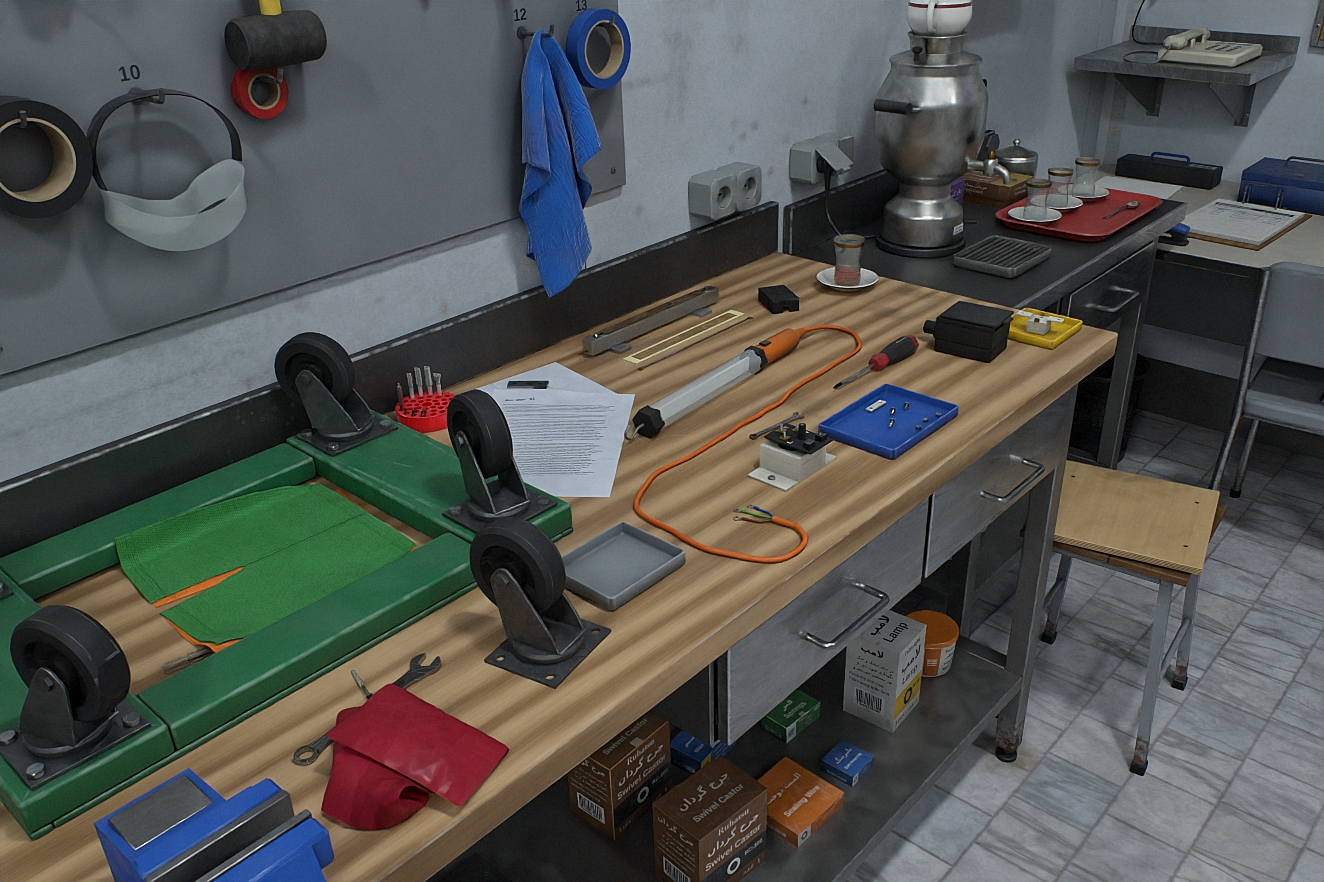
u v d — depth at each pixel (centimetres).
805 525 130.4
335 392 141.4
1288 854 197.8
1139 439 336.5
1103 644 251.0
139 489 134.9
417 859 89.5
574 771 176.5
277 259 140.5
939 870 196.8
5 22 110.8
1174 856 198.1
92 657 87.7
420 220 155.0
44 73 114.7
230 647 107.1
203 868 72.9
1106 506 213.9
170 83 124.4
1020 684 208.8
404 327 160.2
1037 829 204.4
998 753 220.5
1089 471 226.0
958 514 159.5
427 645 112.3
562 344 181.0
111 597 121.3
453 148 155.6
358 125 143.5
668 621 114.8
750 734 197.0
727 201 199.1
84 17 116.0
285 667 104.7
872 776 187.3
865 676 195.2
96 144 115.7
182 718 98.3
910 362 170.9
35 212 112.7
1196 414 342.4
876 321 186.1
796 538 128.0
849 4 217.2
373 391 156.6
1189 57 277.9
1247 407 258.3
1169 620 258.1
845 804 182.0
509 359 174.3
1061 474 190.6
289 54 127.5
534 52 155.7
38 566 120.6
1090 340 176.6
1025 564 199.1
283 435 147.8
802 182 223.0
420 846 89.5
